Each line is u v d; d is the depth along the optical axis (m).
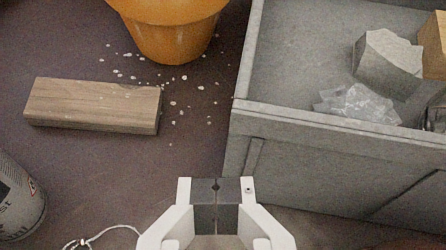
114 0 0.340
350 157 0.254
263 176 0.308
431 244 0.279
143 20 0.347
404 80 0.398
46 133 0.397
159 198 0.371
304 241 0.360
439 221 0.331
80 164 0.383
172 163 0.389
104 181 0.376
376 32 0.413
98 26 0.467
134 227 0.357
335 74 0.435
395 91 0.416
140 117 0.386
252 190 0.147
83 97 0.394
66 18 0.470
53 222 0.355
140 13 0.339
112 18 0.474
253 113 0.223
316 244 0.359
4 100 0.412
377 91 0.428
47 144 0.391
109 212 0.362
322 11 0.480
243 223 0.143
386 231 0.368
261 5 0.265
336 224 0.369
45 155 0.385
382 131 0.222
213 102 0.425
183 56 0.426
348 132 0.221
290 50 0.448
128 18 0.372
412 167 0.252
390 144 0.225
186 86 0.433
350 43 0.458
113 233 0.353
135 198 0.370
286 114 0.224
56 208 0.361
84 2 0.484
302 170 0.286
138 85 0.405
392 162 0.251
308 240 0.360
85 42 0.454
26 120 0.388
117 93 0.398
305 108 0.412
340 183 0.295
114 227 0.356
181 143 0.400
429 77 0.436
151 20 0.344
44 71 0.432
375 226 0.370
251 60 0.242
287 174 0.297
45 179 0.374
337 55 0.448
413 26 0.477
